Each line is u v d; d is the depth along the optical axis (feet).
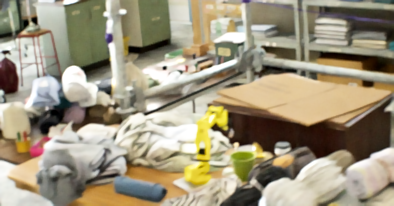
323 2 19.536
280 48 22.896
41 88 12.439
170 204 7.843
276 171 7.786
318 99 11.168
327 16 19.948
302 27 22.068
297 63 13.423
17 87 24.866
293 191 6.923
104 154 10.181
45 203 14.943
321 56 20.552
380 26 20.207
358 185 7.654
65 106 12.697
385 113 11.178
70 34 25.510
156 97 13.854
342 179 7.300
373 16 20.263
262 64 14.093
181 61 16.711
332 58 20.195
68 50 25.634
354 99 10.986
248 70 14.404
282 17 22.467
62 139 9.741
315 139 10.403
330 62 20.156
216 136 10.425
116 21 11.526
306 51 20.421
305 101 11.125
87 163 9.319
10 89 24.408
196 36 25.529
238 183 8.319
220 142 10.350
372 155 8.050
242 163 8.997
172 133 10.156
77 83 13.499
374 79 12.146
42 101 12.513
